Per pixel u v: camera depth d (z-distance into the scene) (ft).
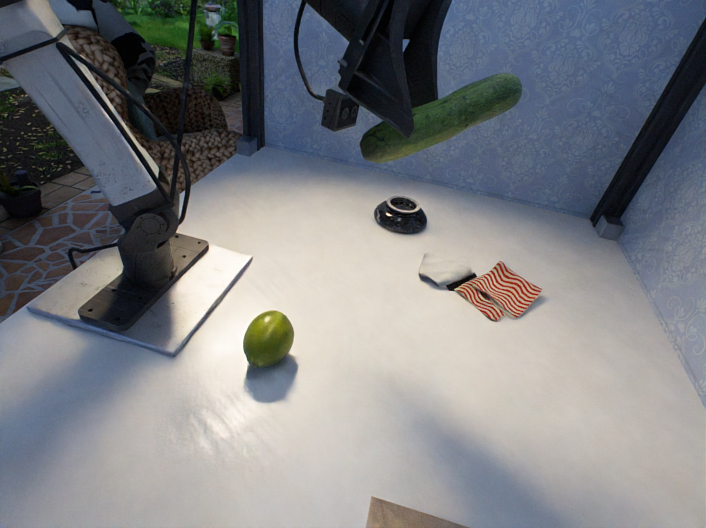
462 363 1.695
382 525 1.166
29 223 6.869
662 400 1.660
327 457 1.310
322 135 3.117
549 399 1.598
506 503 1.259
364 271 2.123
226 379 1.500
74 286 1.747
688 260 1.975
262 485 1.218
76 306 1.658
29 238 6.551
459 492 1.269
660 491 1.347
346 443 1.355
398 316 1.878
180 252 1.969
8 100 11.170
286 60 2.862
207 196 2.555
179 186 5.535
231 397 1.443
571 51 2.383
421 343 1.759
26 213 6.927
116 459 1.229
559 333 1.913
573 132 2.630
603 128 2.569
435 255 2.251
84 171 8.527
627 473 1.385
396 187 2.979
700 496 1.349
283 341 1.481
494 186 2.980
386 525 1.167
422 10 1.261
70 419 1.311
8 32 1.096
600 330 1.965
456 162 2.954
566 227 2.785
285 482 1.233
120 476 1.192
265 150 3.245
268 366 1.502
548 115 2.612
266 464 1.269
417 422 1.449
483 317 1.942
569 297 2.149
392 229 2.452
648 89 2.388
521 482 1.318
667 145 2.409
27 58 1.157
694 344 1.798
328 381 1.545
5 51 1.128
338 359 1.636
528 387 1.634
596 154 2.668
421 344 1.754
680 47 2.238
